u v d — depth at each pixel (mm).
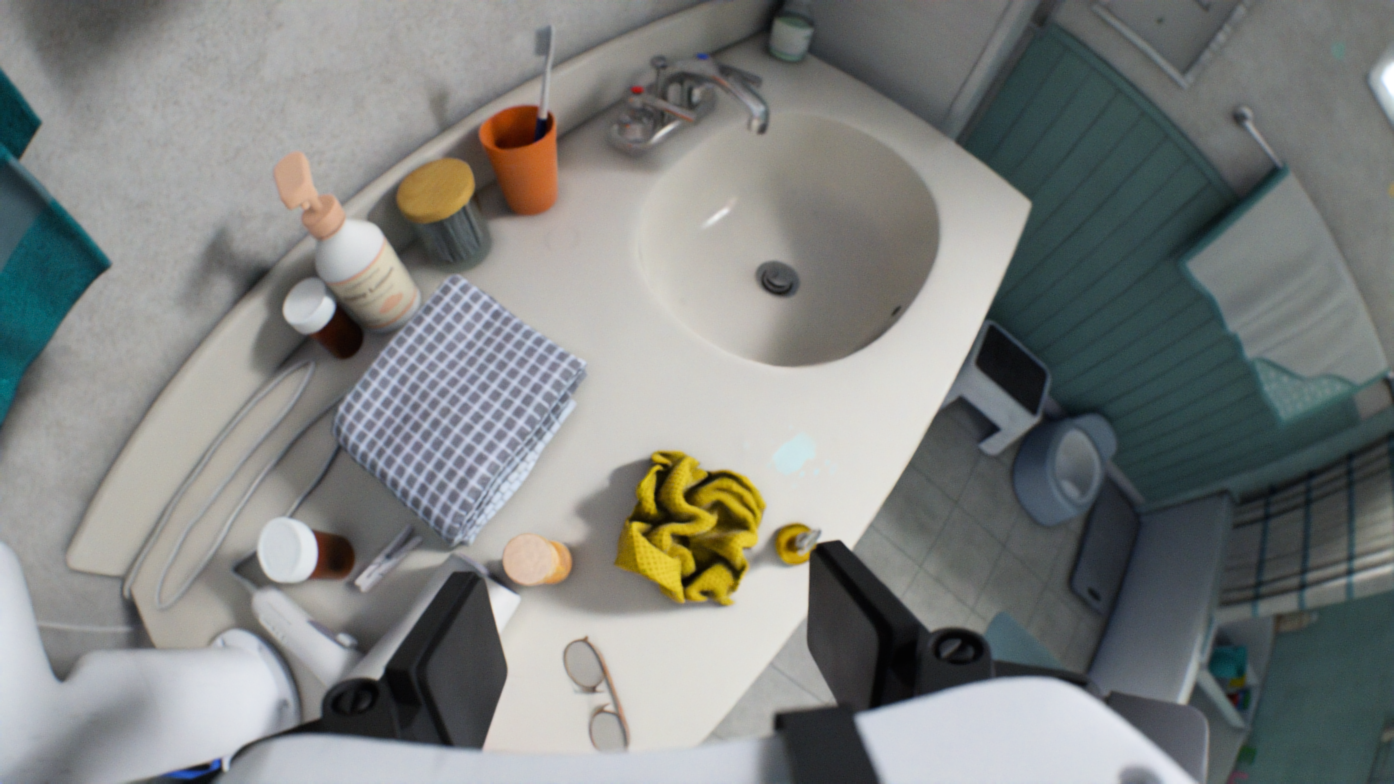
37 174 89
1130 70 569
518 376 348
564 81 463
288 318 324
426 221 366
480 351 353
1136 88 583
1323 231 329
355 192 371
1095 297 1005
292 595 316
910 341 465
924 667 61
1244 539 728
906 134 604
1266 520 671
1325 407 458
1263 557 625
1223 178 534
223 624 291
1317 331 433
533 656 329
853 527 390
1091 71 641
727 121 567
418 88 349
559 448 393
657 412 413
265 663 280
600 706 320
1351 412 407
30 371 135
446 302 351
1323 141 260
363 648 311
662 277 609
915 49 585
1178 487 1086
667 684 331
